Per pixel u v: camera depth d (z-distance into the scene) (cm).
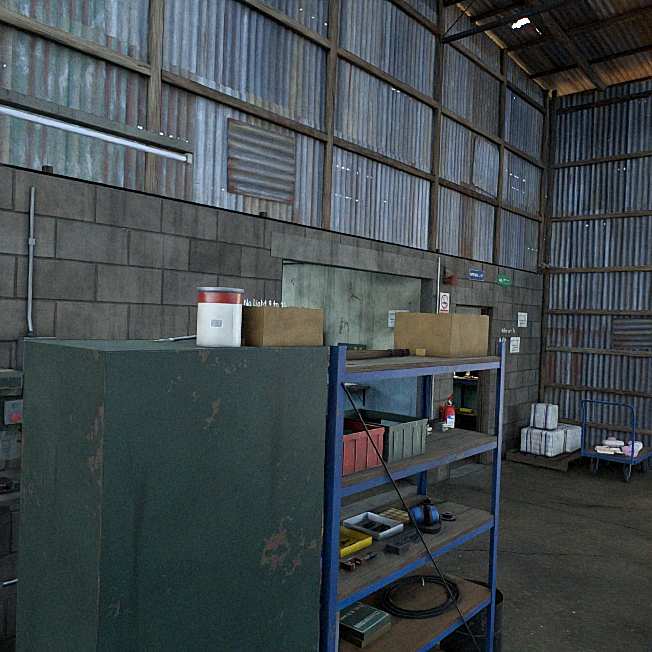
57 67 341.1
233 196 440.7
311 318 180.6
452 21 669.6
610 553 477.8
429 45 635.5
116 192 362.2
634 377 800.4
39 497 150.4
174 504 144.0
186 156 280.2
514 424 821.7
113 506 131.9
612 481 701.0
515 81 799.5
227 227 428.1
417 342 267.8
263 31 458.9
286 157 477.9
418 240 633.4
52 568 145.0
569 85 861.6
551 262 876.7
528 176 842.6
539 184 876.1
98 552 130.0
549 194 873.8
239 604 161.2
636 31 707.9
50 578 145.7
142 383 136.1
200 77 415.5
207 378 150.1
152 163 382.5
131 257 371.6
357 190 553.1
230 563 158.2
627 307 807.1
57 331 338.4
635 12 662.1
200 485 149.7
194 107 411.5
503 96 761.1
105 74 362.8
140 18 379.6
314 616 184.9
